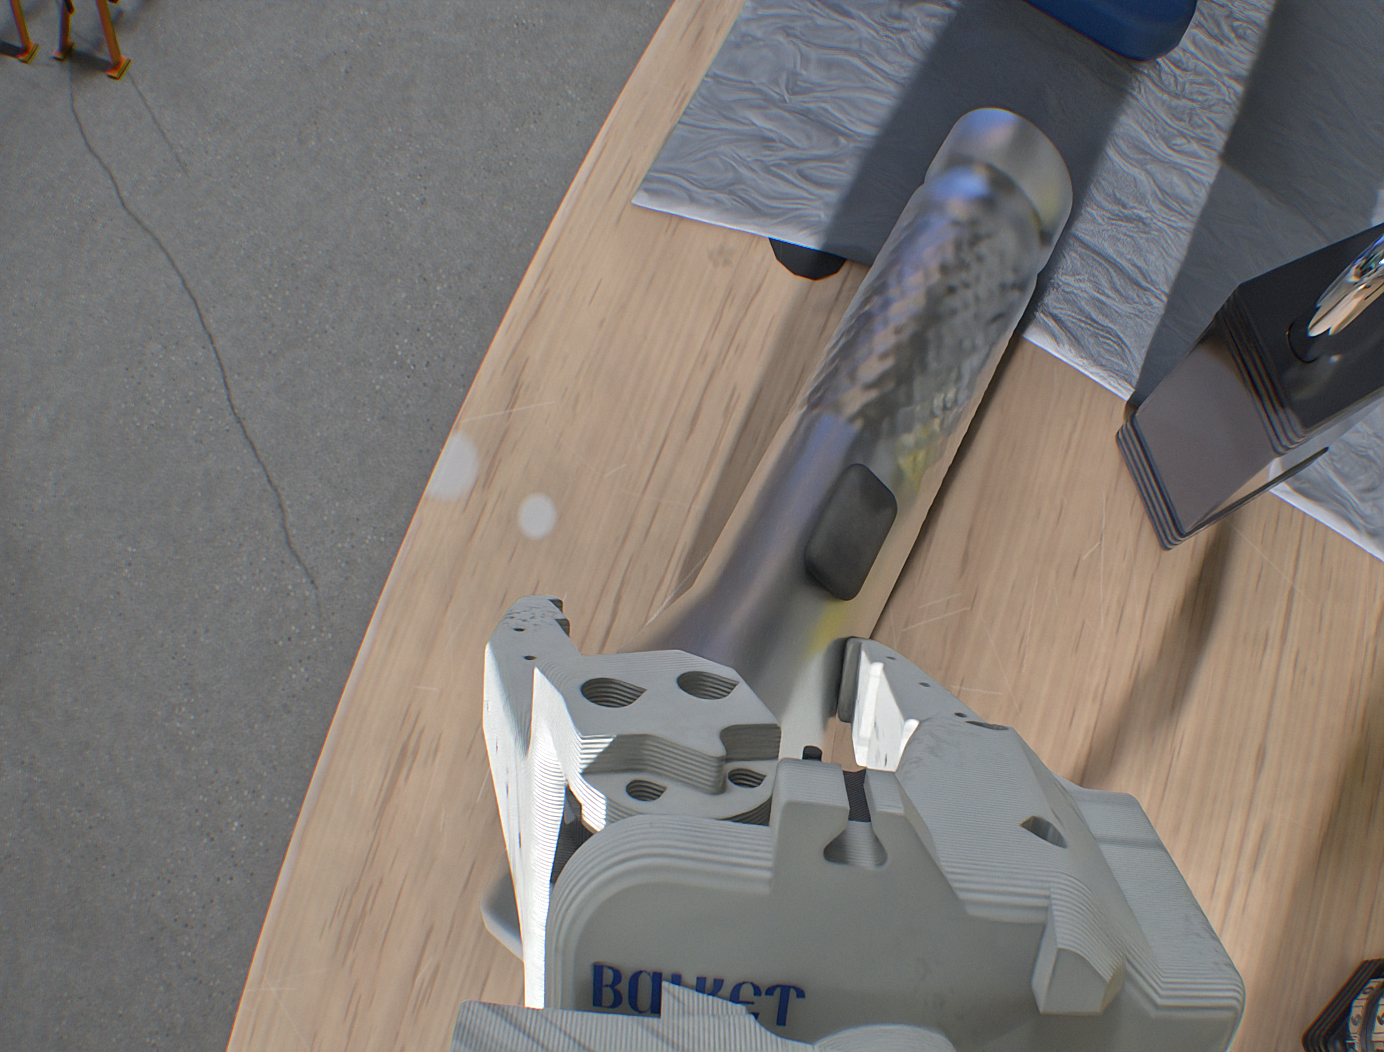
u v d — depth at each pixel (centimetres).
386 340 111.0
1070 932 8.2
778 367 21.4
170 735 98.1
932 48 23.8
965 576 21.2
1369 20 27.6
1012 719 20.8
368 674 18.9
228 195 111.2
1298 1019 20.5
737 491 20.8
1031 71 24.2
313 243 111.8
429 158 116.4
